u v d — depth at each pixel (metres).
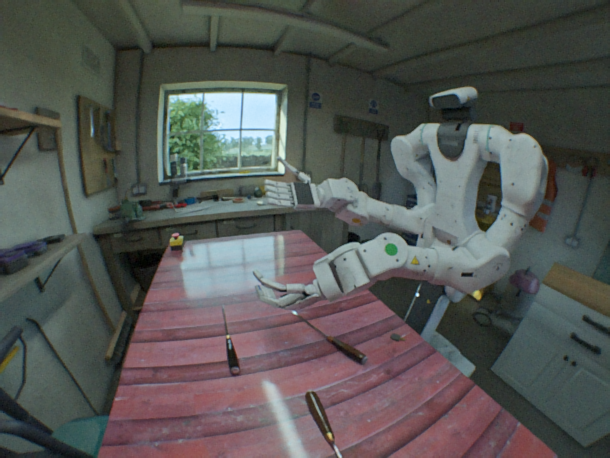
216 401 0.342
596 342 0.483
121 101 1.180
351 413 0.343
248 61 1.546
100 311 0.960
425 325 0.695
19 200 0.418
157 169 1.556
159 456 0.200
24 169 0.433
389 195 2.760
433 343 1.018
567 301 0.647
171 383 0.354
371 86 2.135
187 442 0.240
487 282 0.406
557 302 0.699
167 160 1.732
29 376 0.341
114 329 0.984
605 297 0.556
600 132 0.820
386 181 2.665
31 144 0.452
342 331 0.591
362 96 2.138
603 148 0.827
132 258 1.663
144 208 1.375
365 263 0.439
